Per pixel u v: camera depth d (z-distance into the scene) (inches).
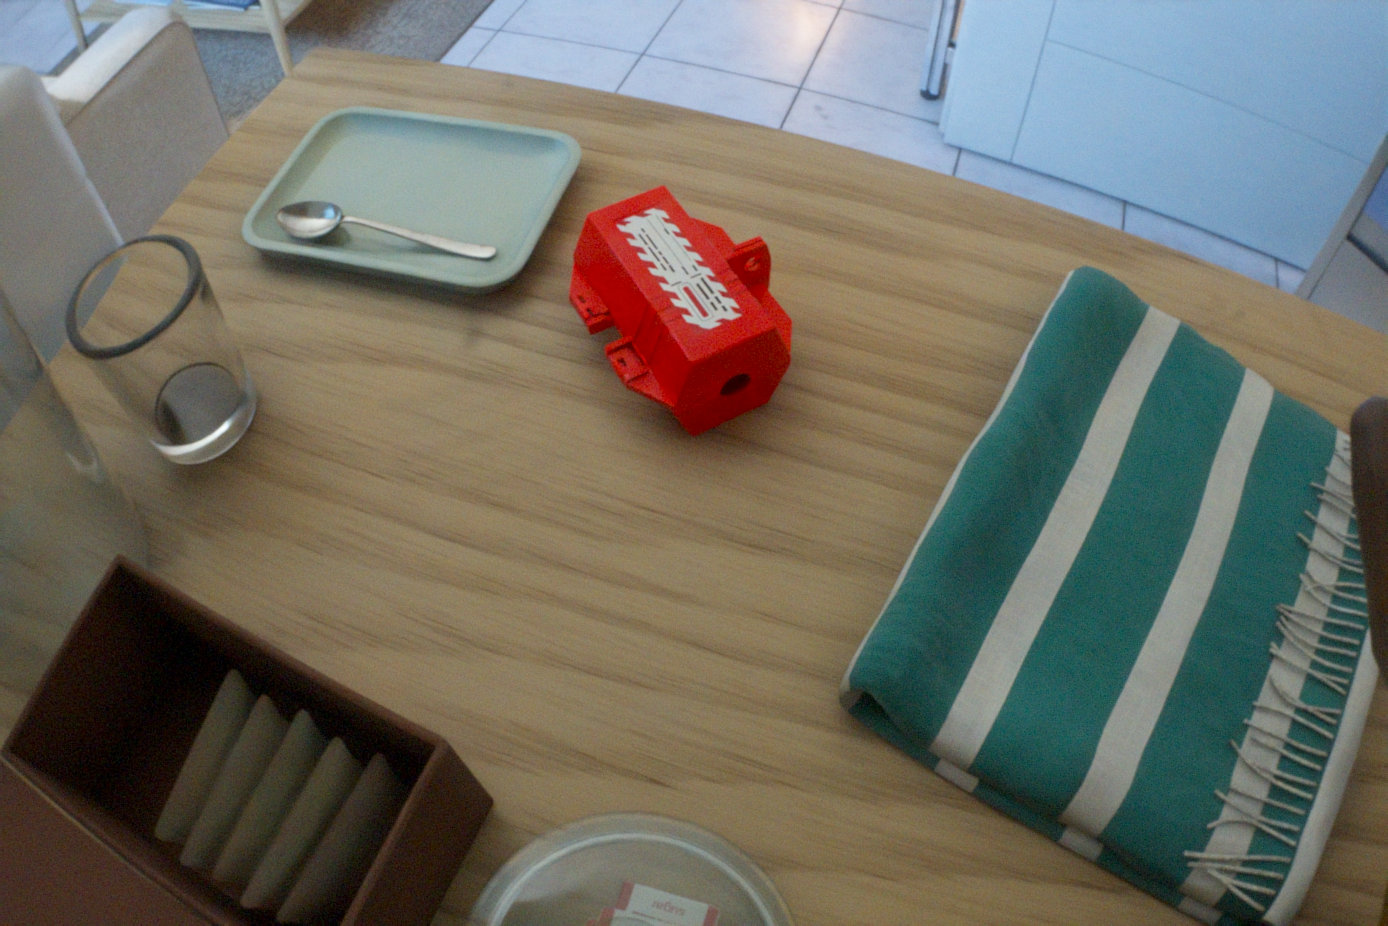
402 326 16.59
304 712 10.56
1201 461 14.48
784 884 11.96
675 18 78.57
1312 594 13.15
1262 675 12.63
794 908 11.80
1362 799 12.09
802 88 73.51
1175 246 65.56
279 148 19.21
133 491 14.89
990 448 14.02
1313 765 11.50
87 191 19.38
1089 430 14.80
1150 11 54.00
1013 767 11.99
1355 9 46.42
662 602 14.01
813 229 17.73
